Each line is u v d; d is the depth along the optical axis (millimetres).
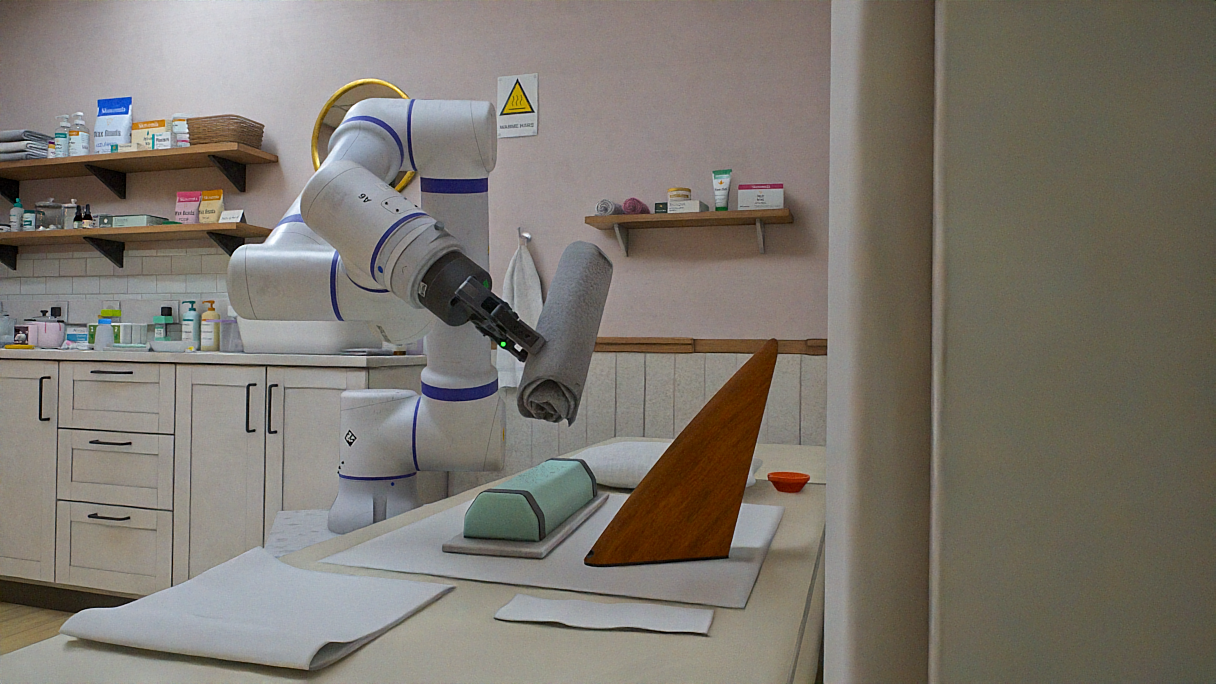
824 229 2403
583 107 2647
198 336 3022
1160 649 90
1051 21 94
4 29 3487
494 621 753
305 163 2988
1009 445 95
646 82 2581
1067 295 94
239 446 2457
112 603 2692
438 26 2820
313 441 2373
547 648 686
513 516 1001
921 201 104
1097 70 93
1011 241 95
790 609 804
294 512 1811
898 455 105
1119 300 92
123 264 3248
